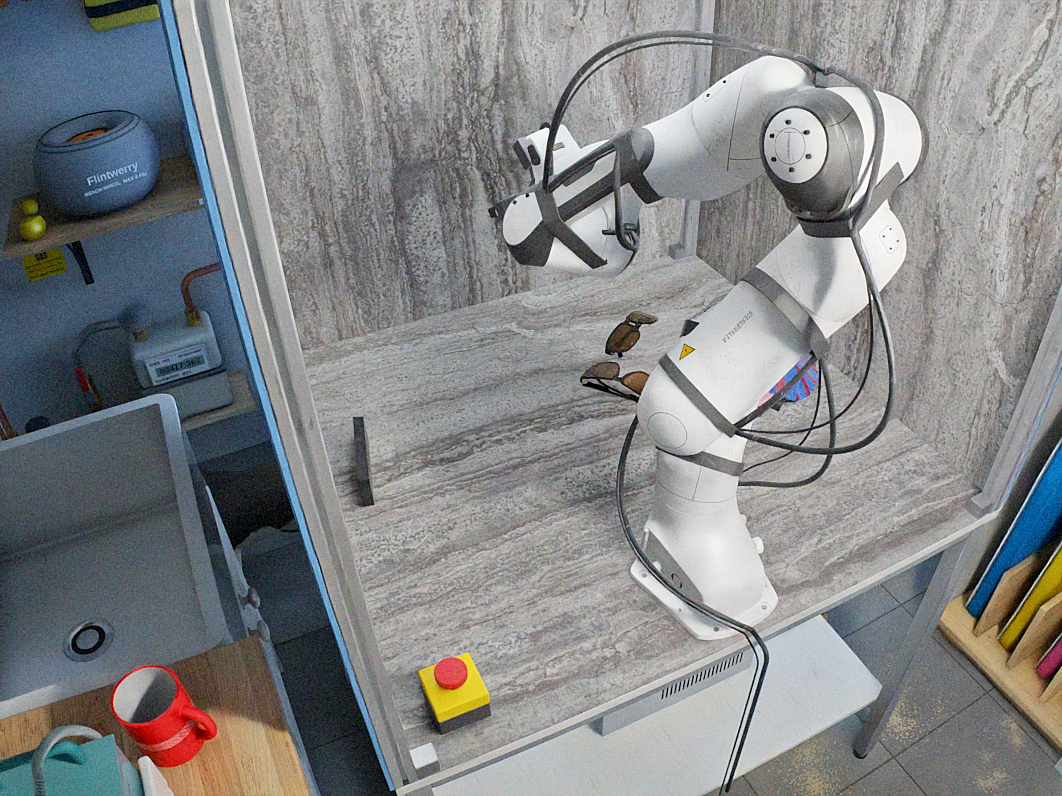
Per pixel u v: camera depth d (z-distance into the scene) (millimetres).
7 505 1360
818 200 745
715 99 847
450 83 1470
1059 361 1080
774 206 1604
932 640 2021
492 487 1335
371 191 1522
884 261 776
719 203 1775
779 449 1393
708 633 1093
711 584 1084
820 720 1620
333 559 688
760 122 819
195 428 2538
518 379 1560
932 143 1195
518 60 1500
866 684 1681
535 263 1043
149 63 1903
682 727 1624
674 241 1912
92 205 1747
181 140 2048
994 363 1207
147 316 2138
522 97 1547
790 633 1797
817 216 767
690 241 1903
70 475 1393
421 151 1521
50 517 1415
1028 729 1792
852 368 1528
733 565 1094
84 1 1725
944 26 1100
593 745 1598
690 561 1097
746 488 1322
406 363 1607
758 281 853
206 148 454
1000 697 1870
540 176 1144
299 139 1406
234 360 2476
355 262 1590
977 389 1254
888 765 1756
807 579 1171
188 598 1349
